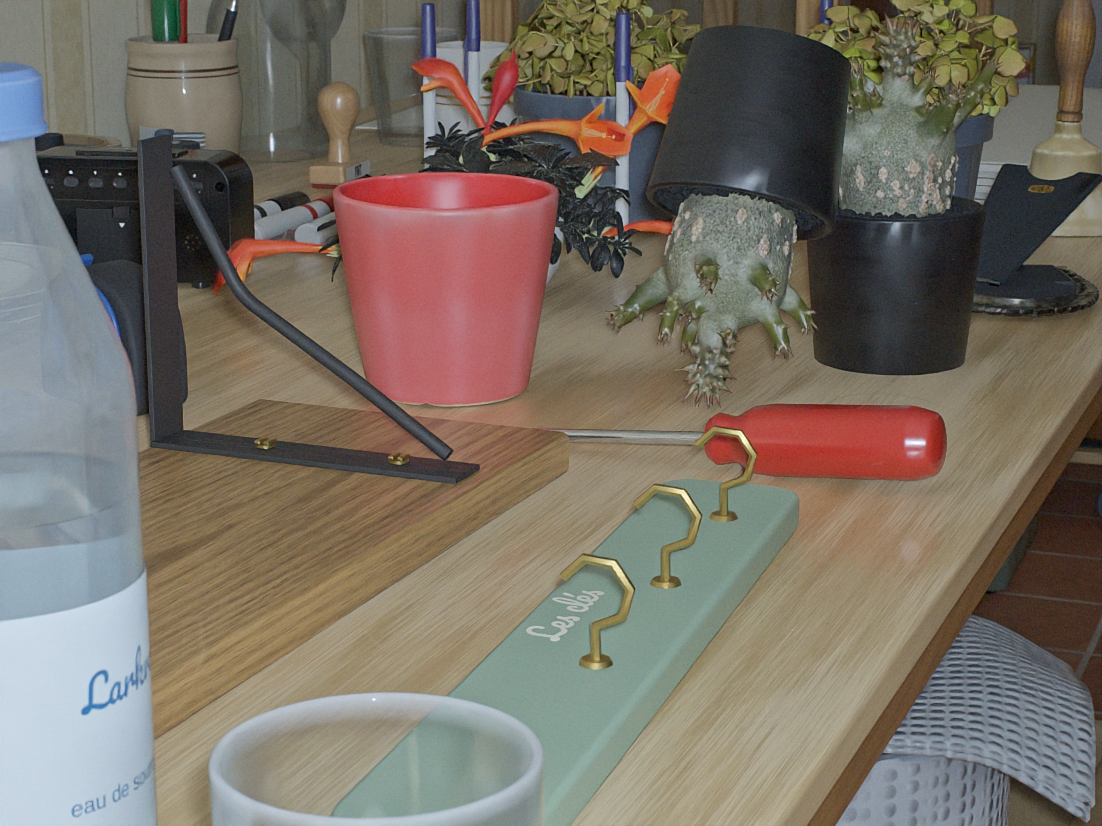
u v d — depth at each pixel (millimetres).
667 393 1109
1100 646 2993
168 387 952
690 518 862
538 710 678
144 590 510
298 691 734
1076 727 1427
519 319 1078
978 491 949
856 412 944
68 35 1749
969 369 1156
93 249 1355
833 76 1068
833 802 835
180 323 1075
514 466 923
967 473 975
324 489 889
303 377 1142
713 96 1059
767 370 1155
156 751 687
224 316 1280
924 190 1132
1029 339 1222
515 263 1063
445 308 1059
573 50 1468
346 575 797
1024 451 1008
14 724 484
